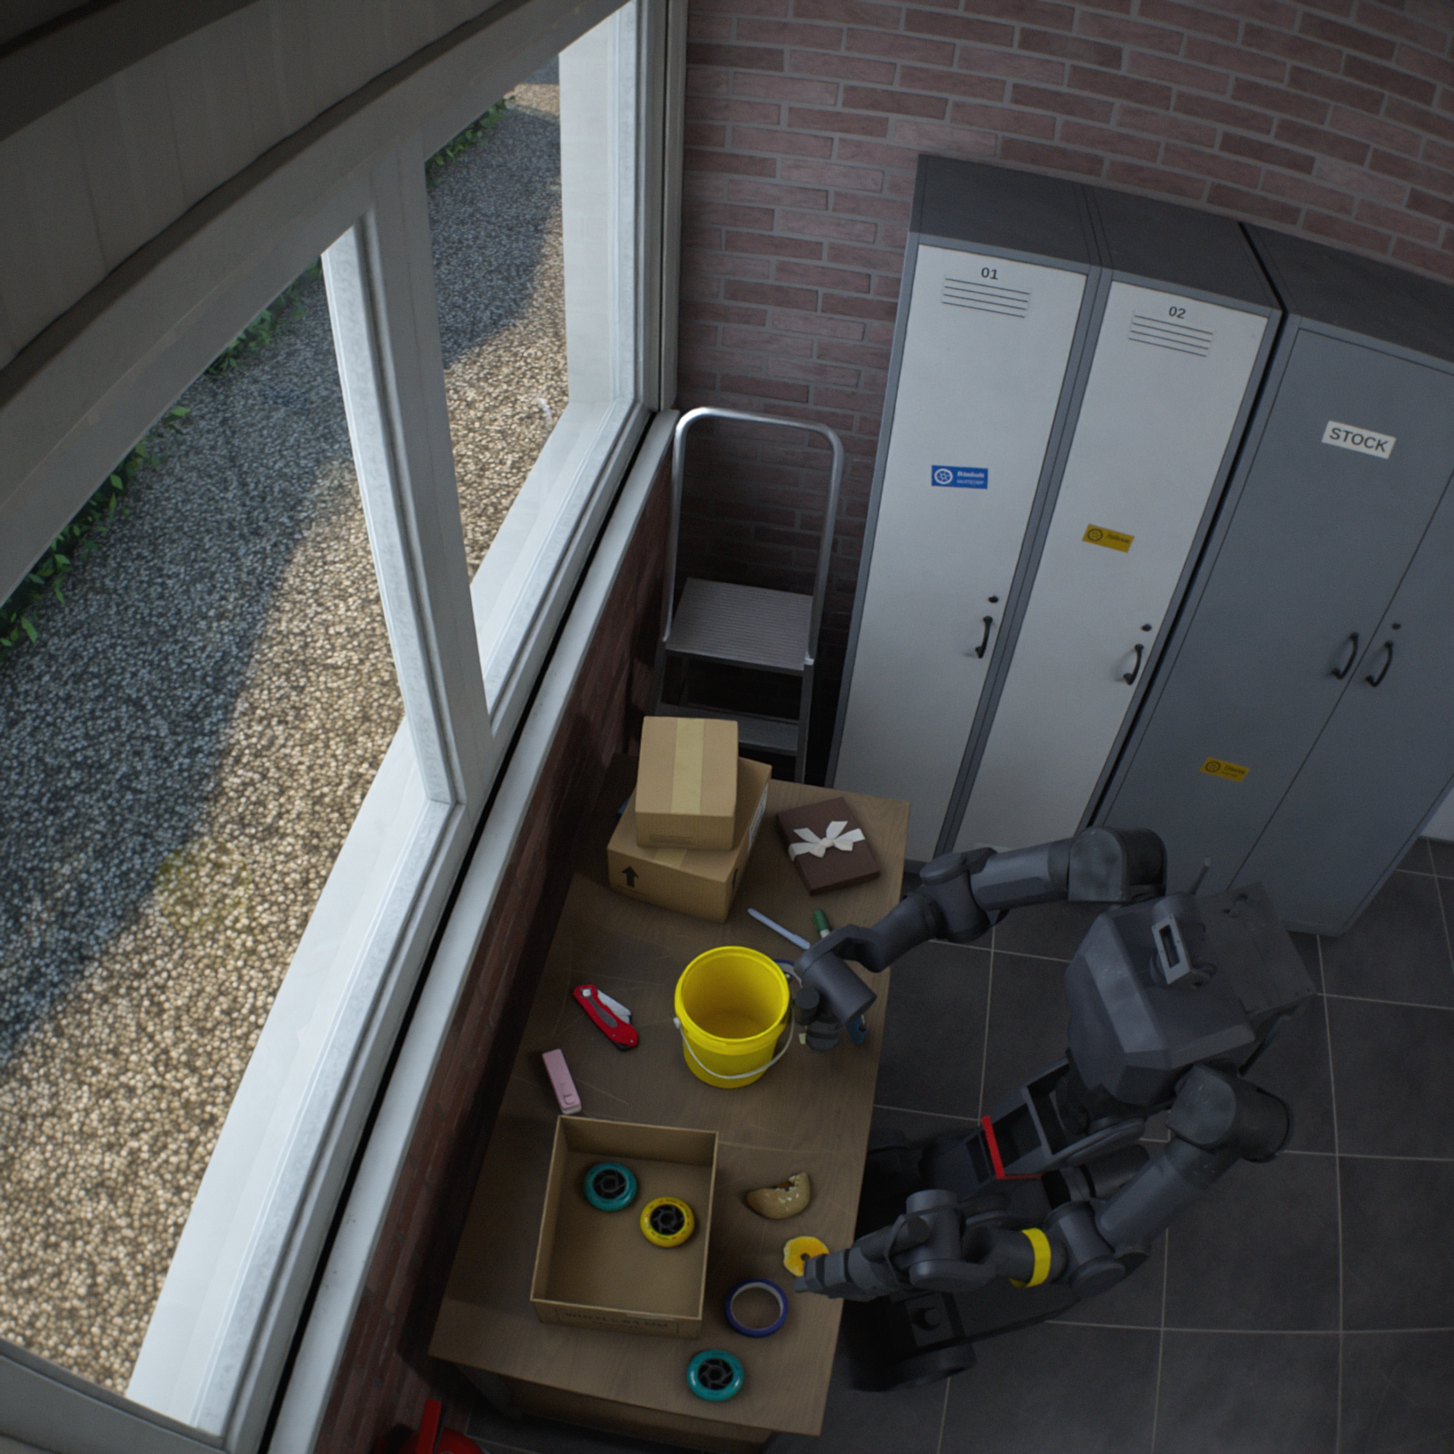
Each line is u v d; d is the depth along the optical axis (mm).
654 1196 1742
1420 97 1738
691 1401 1520
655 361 2470
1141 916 1535
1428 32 1628
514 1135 1803
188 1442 958
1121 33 1840
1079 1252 1403
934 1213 1350
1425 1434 2035
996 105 2023
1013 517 2239
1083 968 1552
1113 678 2494
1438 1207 2454
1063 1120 1815
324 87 818
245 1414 1106
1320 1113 2665
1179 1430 2126
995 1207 1909
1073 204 2005
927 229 1850
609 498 2334
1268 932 1505
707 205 2316
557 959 2032
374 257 1073
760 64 2052
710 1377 1547
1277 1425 2108
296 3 725
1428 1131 2608
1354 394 1850
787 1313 1621
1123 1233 1393
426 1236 1705
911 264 1884
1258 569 2193
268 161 744
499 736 1849
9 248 523
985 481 2190
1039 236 1872
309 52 773
